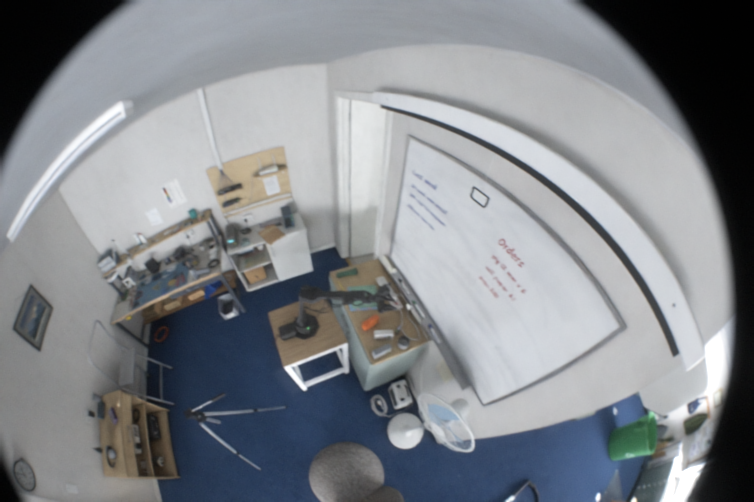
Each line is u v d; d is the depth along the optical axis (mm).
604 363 359
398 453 1726
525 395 727
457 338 1130
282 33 312
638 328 235
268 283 2692
